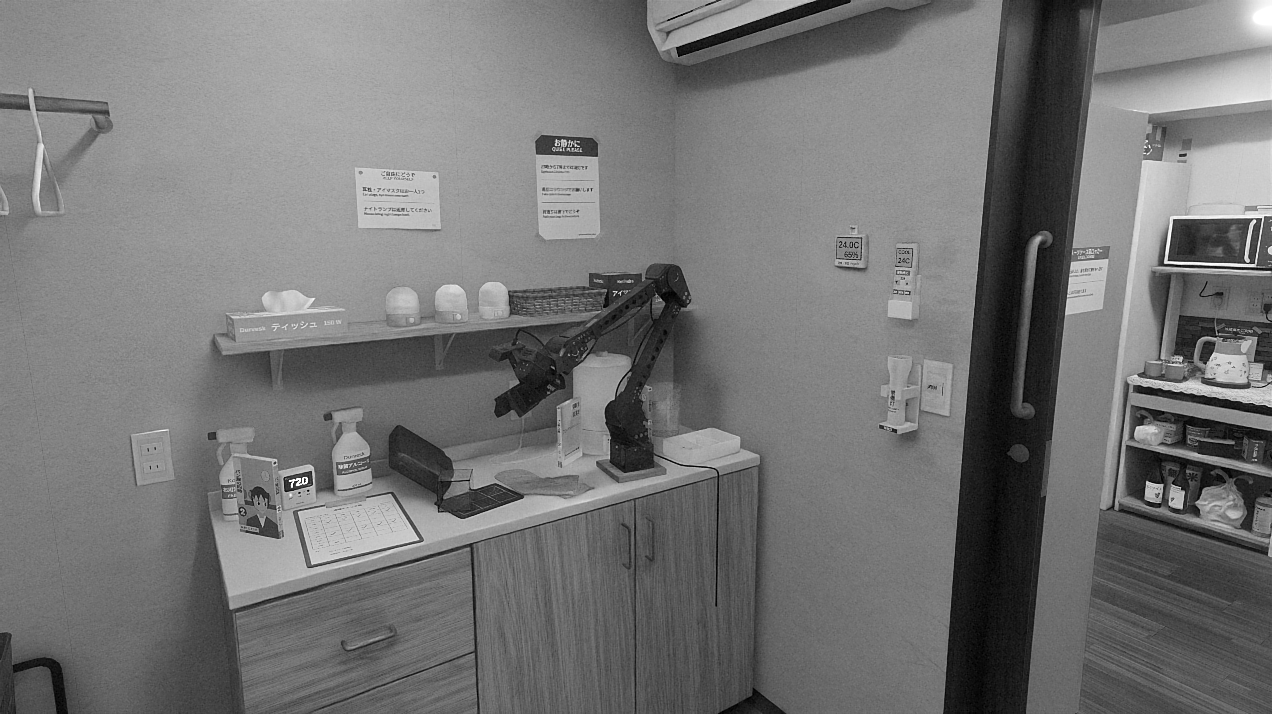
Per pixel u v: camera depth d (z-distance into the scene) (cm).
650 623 189.4
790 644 207.2
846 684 190.8
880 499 175.1
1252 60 318.2
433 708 156.6
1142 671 242.4
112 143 147.8
